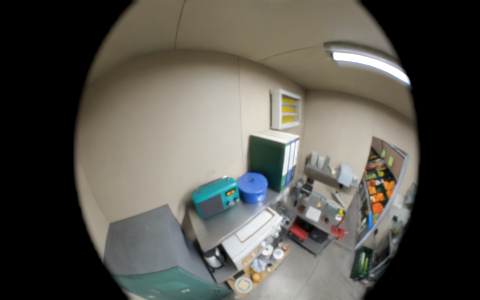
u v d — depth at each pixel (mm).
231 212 532
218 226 446
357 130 813
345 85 610
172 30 159
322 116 1243
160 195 414
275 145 587
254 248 500
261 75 697
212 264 469
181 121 436
